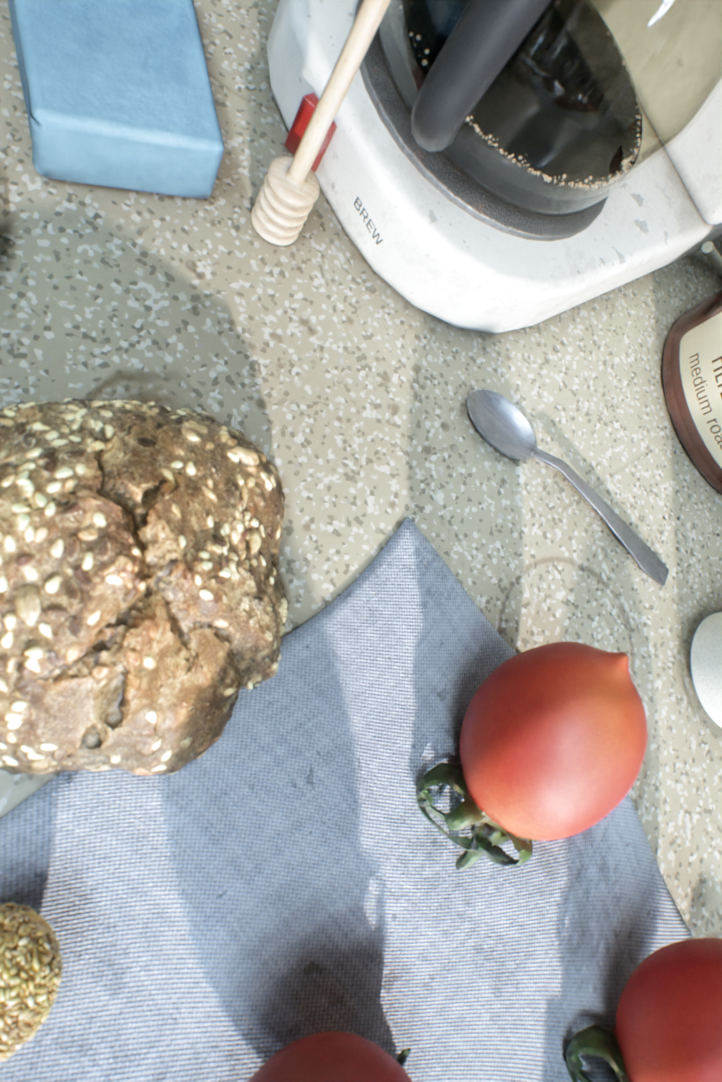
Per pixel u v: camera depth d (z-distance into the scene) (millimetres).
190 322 224
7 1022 133
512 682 194
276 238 244
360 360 254
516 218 251
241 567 180
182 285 226
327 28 231
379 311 264
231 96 254
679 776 282
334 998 194
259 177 251
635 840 260
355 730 217
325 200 264
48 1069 158
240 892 189
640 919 253
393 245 243
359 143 230
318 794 206
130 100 201
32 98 188
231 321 231
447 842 223
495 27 156
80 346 205
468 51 162
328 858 203
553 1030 225
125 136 200
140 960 173
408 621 235
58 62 193
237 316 233
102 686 152
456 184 239
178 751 173
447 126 182
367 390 252
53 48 193
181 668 165
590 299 329
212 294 230
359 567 233
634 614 292
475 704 205
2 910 147
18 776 171
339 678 218
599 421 311
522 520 274
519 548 269
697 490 334
